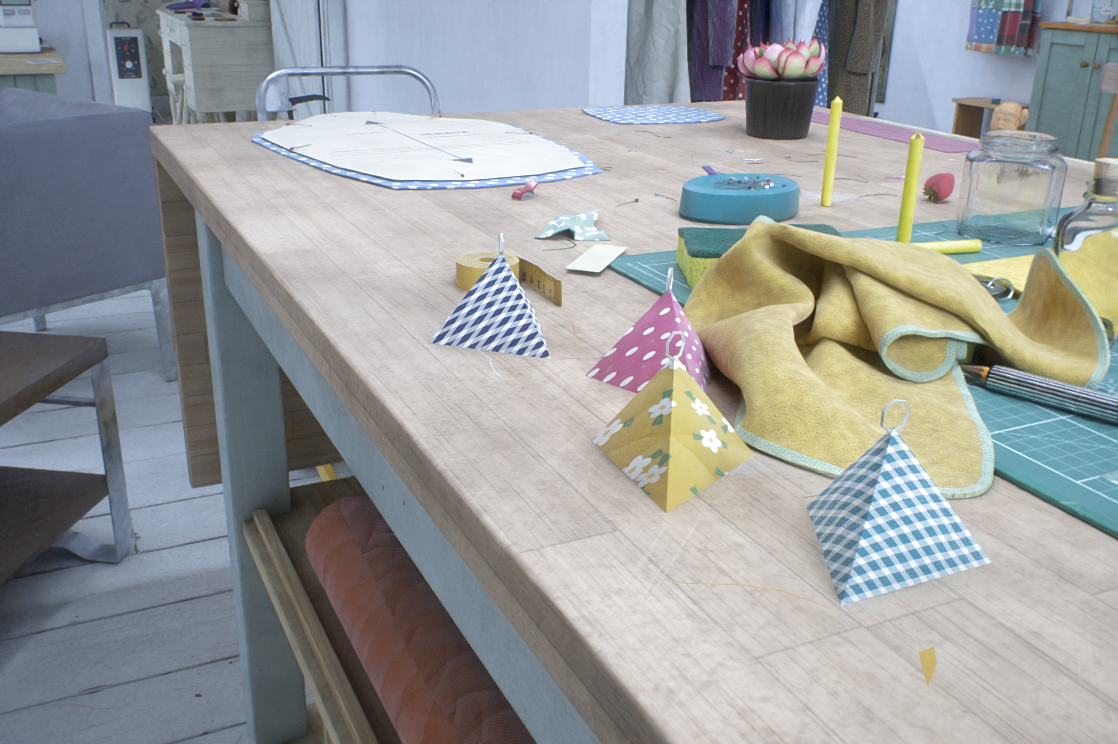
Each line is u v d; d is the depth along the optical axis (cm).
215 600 199.0
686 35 283.3
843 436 46.2
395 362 56.2
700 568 38.0
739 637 34.3
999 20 552.4
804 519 41.5
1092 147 489.5
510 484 43.7
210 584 203.9
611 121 137.1
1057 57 499.3
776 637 34.3
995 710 31.2
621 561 38.4
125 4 718.6
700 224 86.5
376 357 56.9
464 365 56.1
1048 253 58.5
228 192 93.7
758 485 44.1
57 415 274.7
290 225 83.2
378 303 65.5
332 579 107.6
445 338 58.8
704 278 60.1
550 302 66.4
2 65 345.7
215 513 229.2
